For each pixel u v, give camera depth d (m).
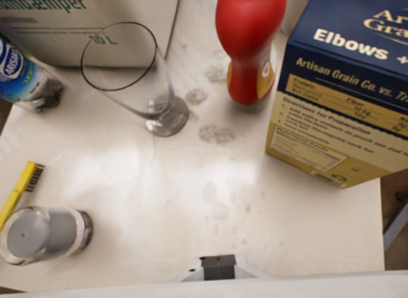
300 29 0.122
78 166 0.360
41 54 0.377
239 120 0.339
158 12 0.334
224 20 0.178
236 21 0.172
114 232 0.322
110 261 0.312
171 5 0.375
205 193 0.317
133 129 0.362
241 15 0.170
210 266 0.125
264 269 0.280
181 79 0.374
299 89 0.151
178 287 0.089
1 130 1.554
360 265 0.266
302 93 0.153
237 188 0.312
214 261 0.131
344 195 0.289
